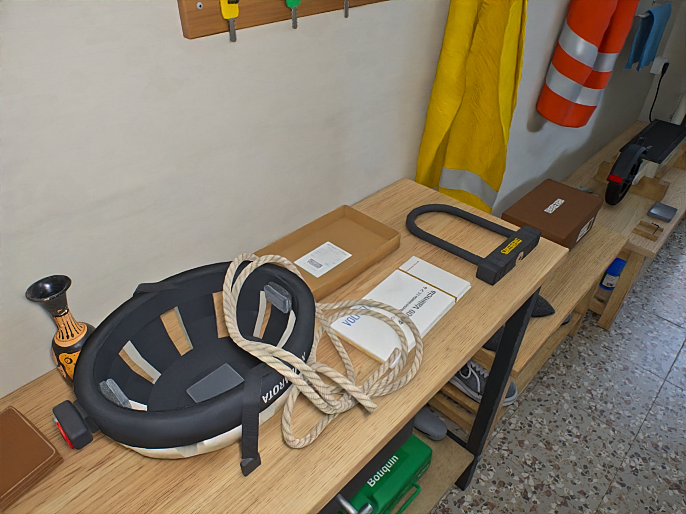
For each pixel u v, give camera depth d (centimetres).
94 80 51.3
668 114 242.2
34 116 48.6
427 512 111.4
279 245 81.5
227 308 53.9
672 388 163.1
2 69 44.8
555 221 141.9
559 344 164.4
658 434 149.1
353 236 86.3
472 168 106.3
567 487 135.8
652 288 205.1
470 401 144.2
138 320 54.6
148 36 53.4
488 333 68.3
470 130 101.1
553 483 136.8
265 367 47.4
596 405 157.9
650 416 154.3
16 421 54.1
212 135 65.4
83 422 43.2
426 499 113.8
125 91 54.3
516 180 158.3
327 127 81.3
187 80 59.2
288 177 79.8
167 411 43.2
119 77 53.1
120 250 62.9
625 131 236.7
